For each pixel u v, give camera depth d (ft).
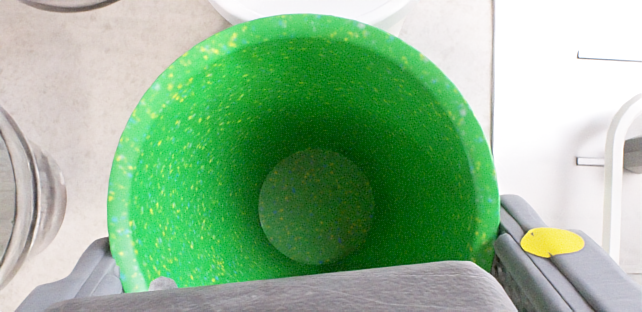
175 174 0.445
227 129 0.494
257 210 0.689
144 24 0.719
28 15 0.728
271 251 0.672
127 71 0.721
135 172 0.382
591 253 0.302
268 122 0.543
